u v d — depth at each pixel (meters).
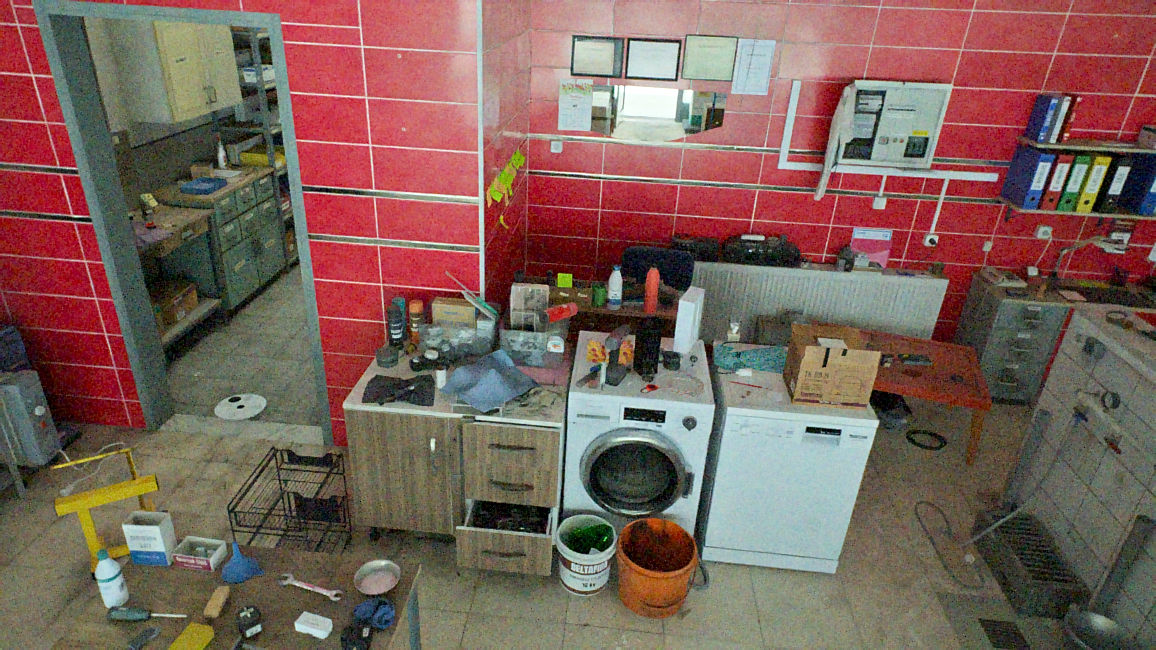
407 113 3.112
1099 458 3.025
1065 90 4.178
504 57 3.517
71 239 3.551
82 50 3.278
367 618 1.908
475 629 2.902
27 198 3.476
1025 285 4.458
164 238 4.324
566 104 4.475
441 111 3.094
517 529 3.078
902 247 4.673
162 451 3.862
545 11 4.257
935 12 4.065
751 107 4.382
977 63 4.158
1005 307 4.346
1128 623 2.802
